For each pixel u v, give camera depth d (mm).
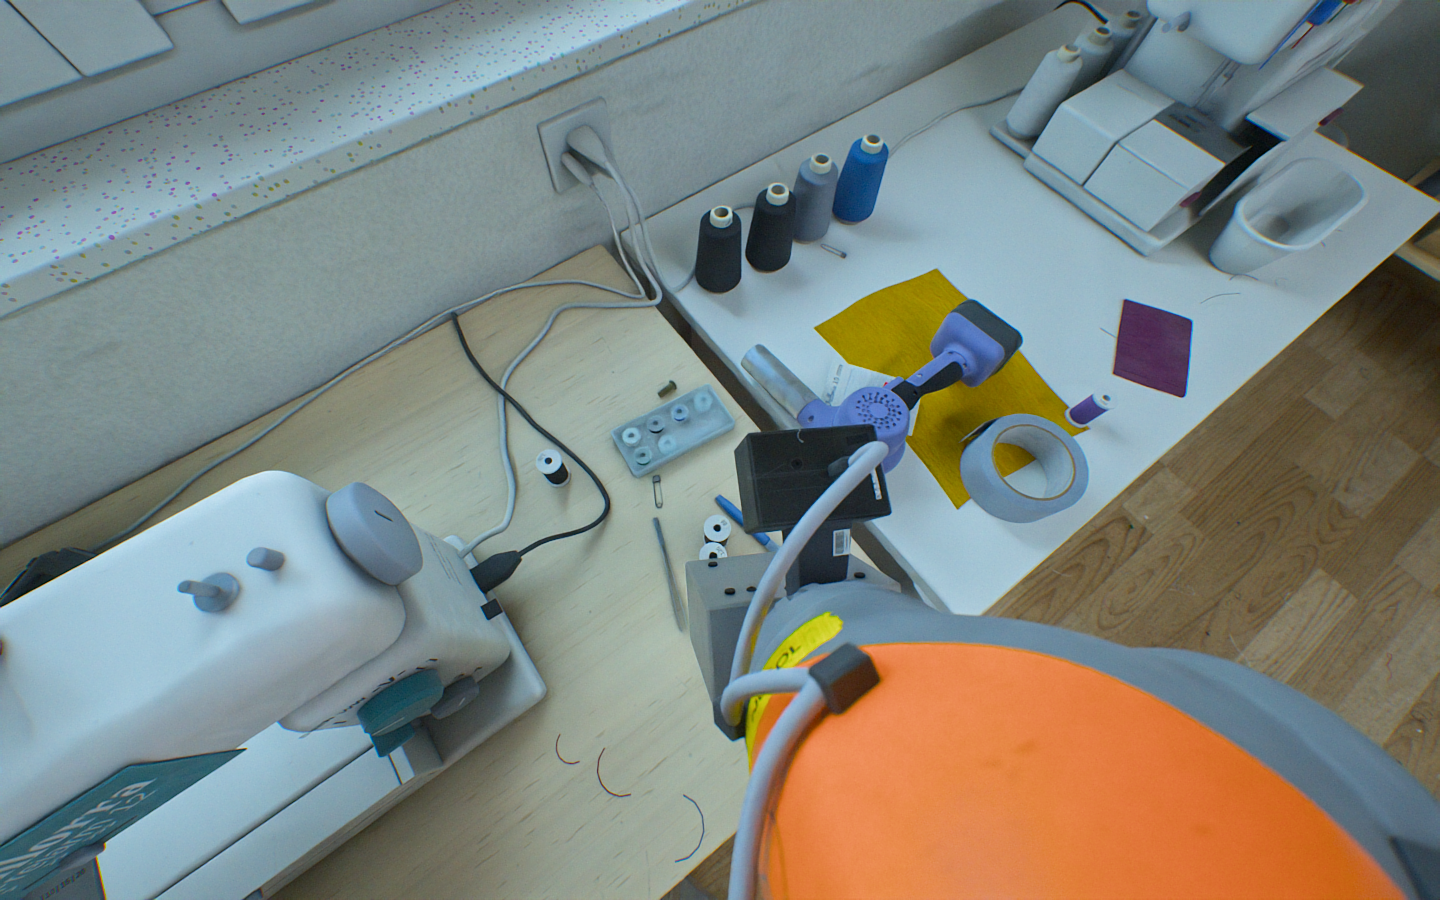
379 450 597
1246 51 560
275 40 484
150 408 562
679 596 534
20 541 555
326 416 614
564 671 506
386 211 552
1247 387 1490
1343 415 1455
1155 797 93
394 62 502
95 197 430
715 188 764
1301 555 1299
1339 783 116
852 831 105
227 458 591
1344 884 88
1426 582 1274
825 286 693
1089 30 921
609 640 517
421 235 595
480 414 616
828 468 247
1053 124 710
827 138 808
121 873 374
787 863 121
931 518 568
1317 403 1470
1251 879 83
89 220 420
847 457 233
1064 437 554
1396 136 1510
